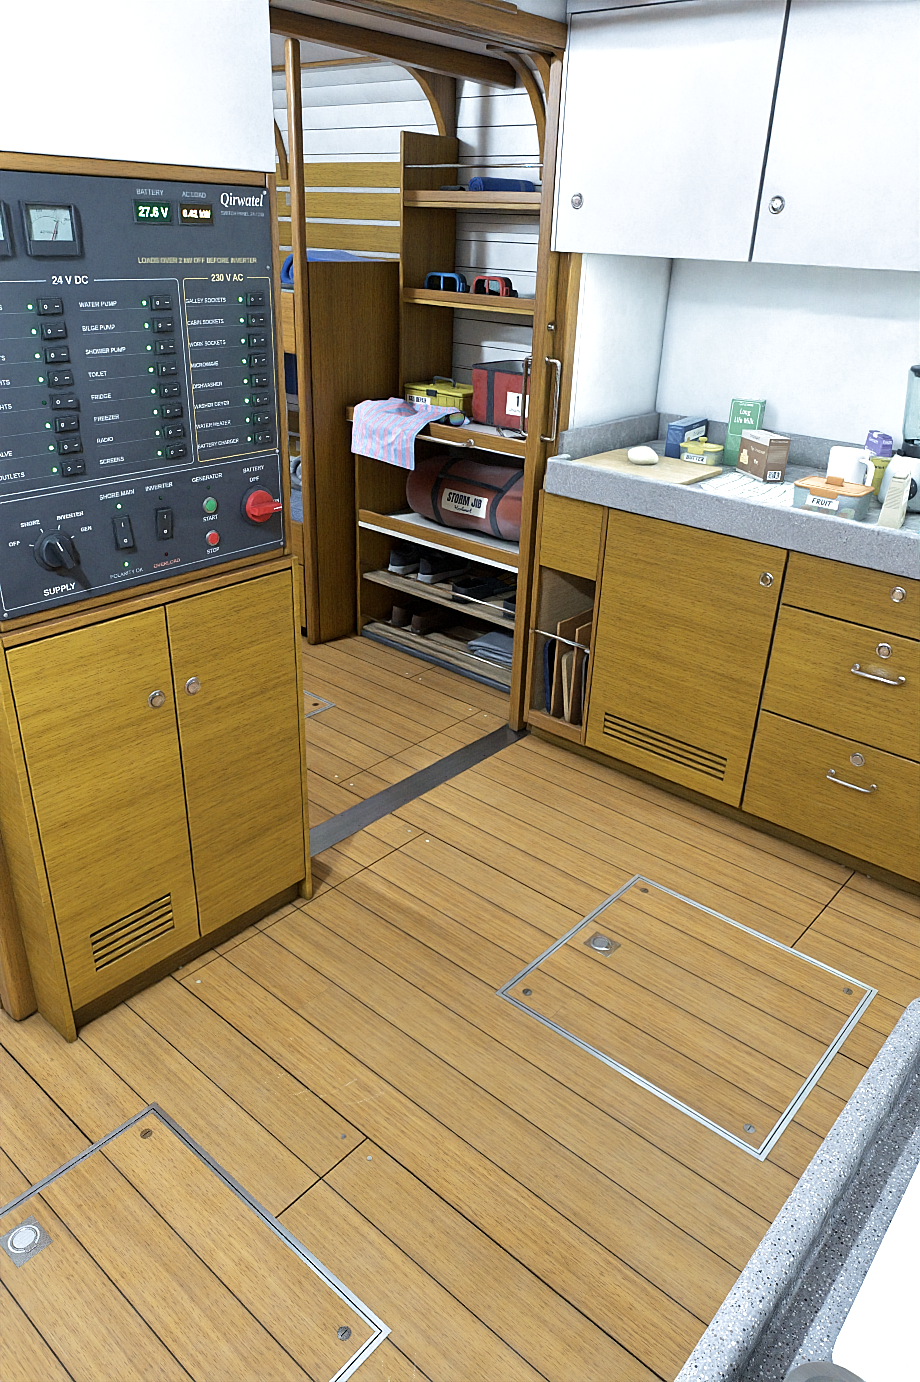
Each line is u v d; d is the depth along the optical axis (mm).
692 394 3136
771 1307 609
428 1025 2074
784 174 2135
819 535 2347
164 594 1827
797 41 2037
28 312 1490
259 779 2172
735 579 2546
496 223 3577
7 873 1900
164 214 1604
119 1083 1908
